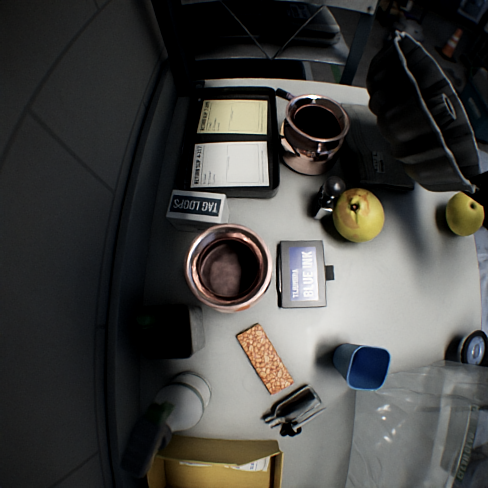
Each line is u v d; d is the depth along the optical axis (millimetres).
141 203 413
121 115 348
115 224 367
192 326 330
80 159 265
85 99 251
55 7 143
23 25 117
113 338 325
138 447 160
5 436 115
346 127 377
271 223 452
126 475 273
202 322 399
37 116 180
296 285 402
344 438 338
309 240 422
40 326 201
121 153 367
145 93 420
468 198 352
